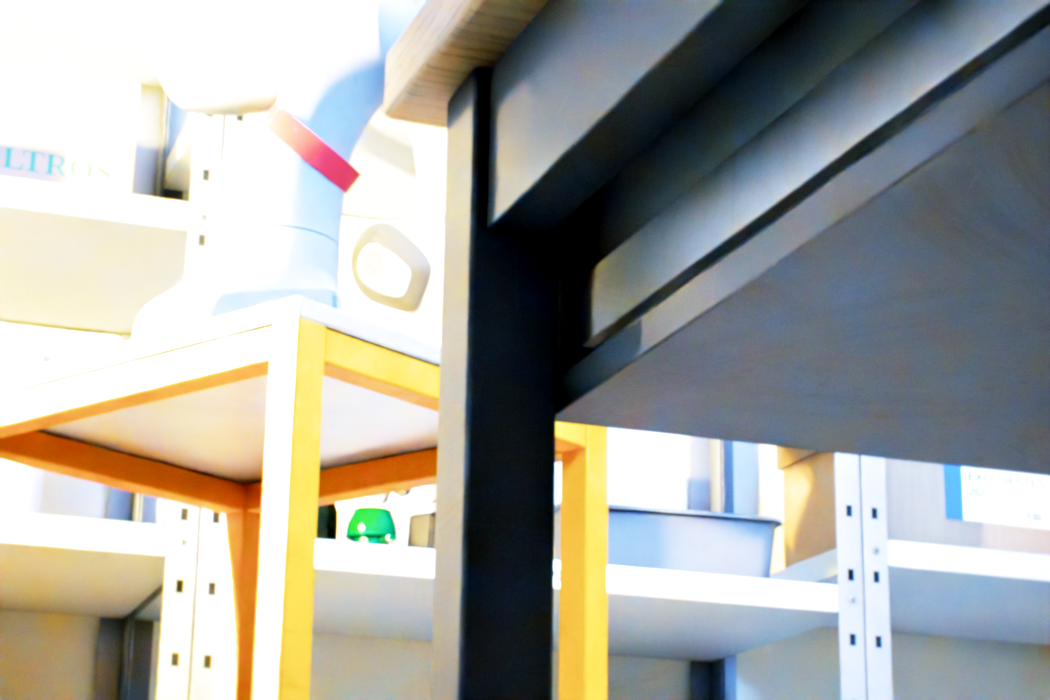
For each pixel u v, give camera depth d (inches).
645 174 26.12
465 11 25.66
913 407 25.77
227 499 82.23
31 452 75.37
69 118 101.42
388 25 74.86
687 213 24.23
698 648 109.04
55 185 90.98
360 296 112.89
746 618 100.38
